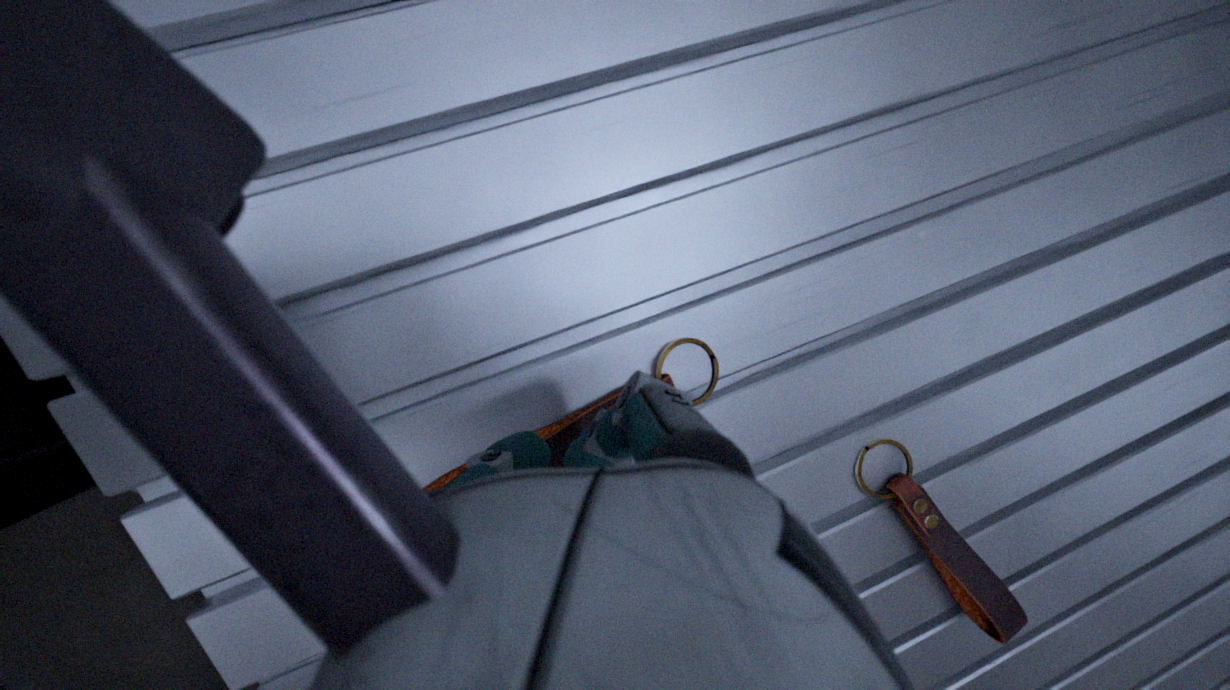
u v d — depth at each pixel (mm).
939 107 222
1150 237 249
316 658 193
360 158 170
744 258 198
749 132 190
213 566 168
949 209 219
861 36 195
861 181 205
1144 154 240
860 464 224
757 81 188
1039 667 280
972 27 206
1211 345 274
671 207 187
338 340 167
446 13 159
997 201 223
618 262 186
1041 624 283
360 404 172
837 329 213
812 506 225
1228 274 267
